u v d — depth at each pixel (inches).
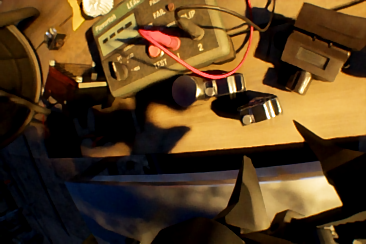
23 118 11.40
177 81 8.04
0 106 10.14
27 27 14.23
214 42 6.55
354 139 25.74
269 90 8.22
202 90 7.98
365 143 25.17
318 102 7.45
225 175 10.36
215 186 9.56
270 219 8.85
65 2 11.42
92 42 11.50
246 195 5.76
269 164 33.41
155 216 12.48
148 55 7.81
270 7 7.00
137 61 8.13
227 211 5.19
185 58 7.20
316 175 7.39
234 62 8.46
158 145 11.92
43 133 18.66
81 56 12.33
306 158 30.14
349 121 7.08
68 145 16.52
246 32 8.36
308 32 6.07
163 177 12.51
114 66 7.97
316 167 8.05
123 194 13.16
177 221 11.71
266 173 9.18
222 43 6.50
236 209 5.22
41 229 127.68
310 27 5.55
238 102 9.00
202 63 7.32
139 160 46.85
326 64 6.20
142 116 11.69
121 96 9.96
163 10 6.88
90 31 11.28
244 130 9.33
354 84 6.58
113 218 15.16
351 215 2.44
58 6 11.82
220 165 37.74
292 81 6.88
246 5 7.37
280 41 7.13
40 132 18.96
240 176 6.26
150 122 11.58
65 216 87.41
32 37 14.35
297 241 3.30
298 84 6.69
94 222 17.32
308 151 29.64
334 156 3.19
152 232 13.38
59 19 12.18
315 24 5.39
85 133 14.86
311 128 7.92
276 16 7.04
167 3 6.71
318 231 2.54
